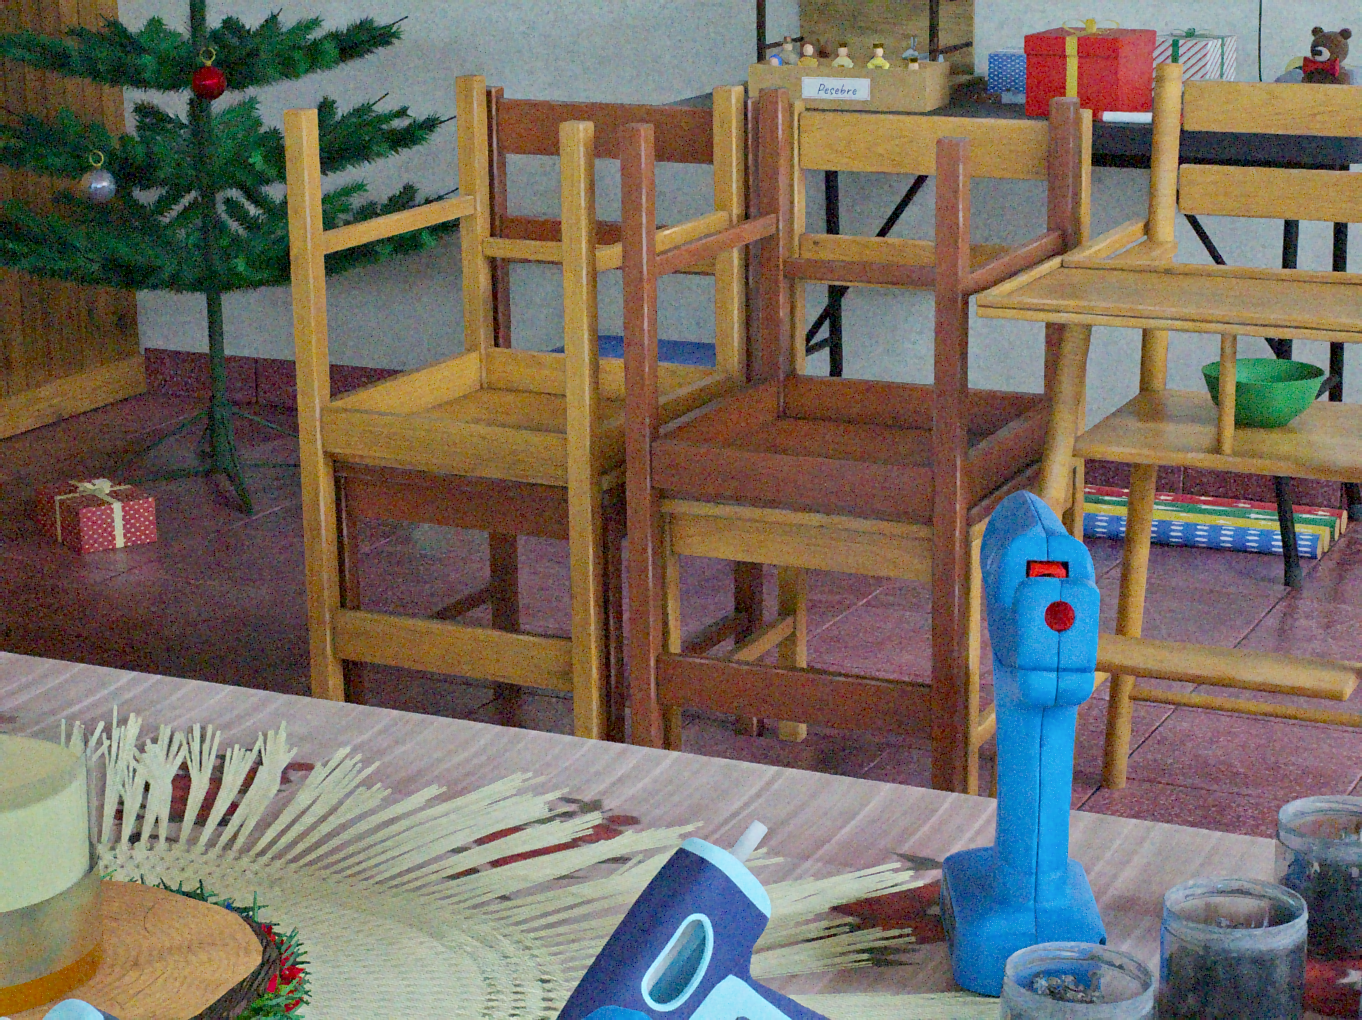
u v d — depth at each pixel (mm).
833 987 1303
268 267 4938
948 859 1374
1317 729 3947
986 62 5202
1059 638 1246
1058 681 1246
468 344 3948
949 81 4842
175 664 4310
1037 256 3443
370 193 5844
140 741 1648
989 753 3871
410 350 5891
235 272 4941
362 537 5009
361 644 3655
